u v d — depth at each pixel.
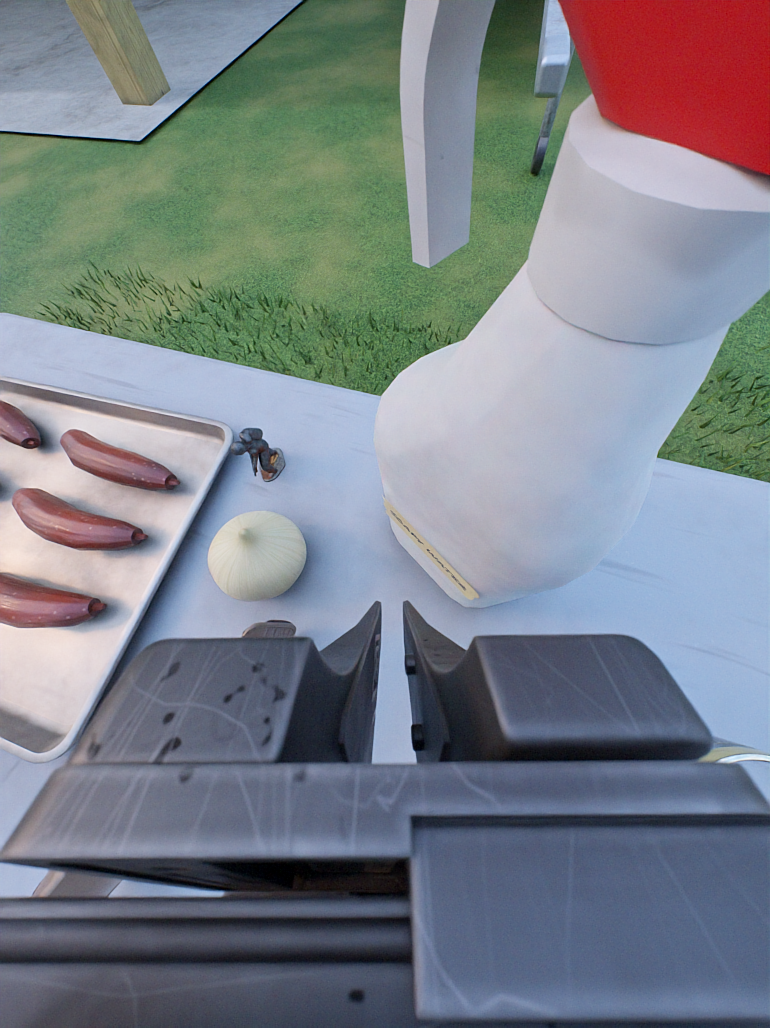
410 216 0.072
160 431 0.311
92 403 0.317
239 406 0.318
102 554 0.266
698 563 0.231
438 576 0.209
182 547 0.265
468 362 0.074
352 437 0.294
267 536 0.205
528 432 0.067
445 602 0.233
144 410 0.302
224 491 0.282
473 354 0.072
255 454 0.248
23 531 0.280
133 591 0.252
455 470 0.094
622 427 0.059
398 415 0.106
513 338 0.059
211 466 0.292
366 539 0.256
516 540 0.092
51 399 0.333
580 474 0.069
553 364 0.055
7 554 0.273
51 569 0.265
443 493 0.105
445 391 0.085
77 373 0.353
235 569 0.199
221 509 0.276
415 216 0.071
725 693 0.201
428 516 0.131
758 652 0.207
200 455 0.297
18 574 0.265
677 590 0.225
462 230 0.077
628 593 0.227
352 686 0.065
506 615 0.227
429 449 0.098
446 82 0.055
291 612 0.239
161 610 0.247
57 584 0.259
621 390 0.053
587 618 0.222
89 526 0.245
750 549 0.232
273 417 0.310
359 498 0.270
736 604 0.219
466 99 0.059
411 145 0.061
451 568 0.160
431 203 0.067
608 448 0.063
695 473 0.257
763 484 0.251
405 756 0.200
